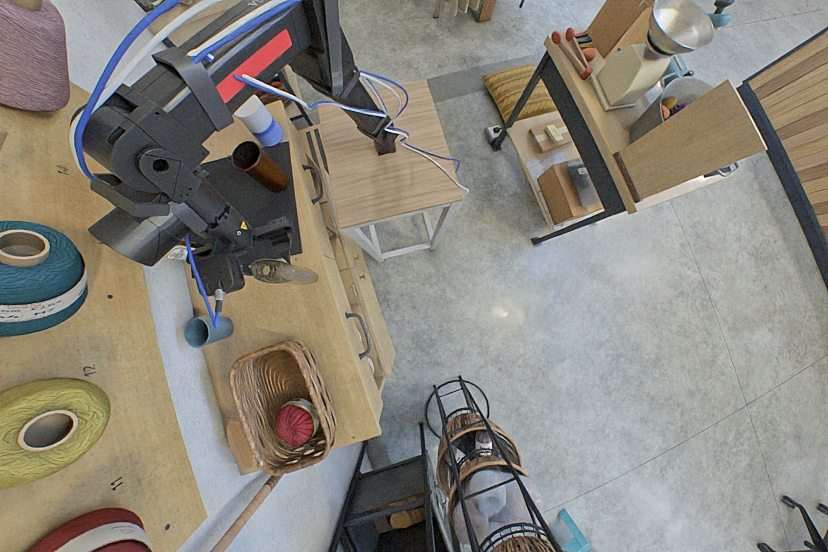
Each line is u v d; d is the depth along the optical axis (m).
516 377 1.386
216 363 0.561
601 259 1.473
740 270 1.482
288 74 1.260
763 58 1.706
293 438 0.476
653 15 0.533
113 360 0.355
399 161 0.649
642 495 1.308
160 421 0.393
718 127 0.475
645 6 0.665
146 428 0.367
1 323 0.218
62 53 0.288
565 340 1.414
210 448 0.489
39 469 0.167
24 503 0.218
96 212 0.394
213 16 0.707
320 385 0.553
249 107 0.514
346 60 0.289
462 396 1.370
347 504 0.887
